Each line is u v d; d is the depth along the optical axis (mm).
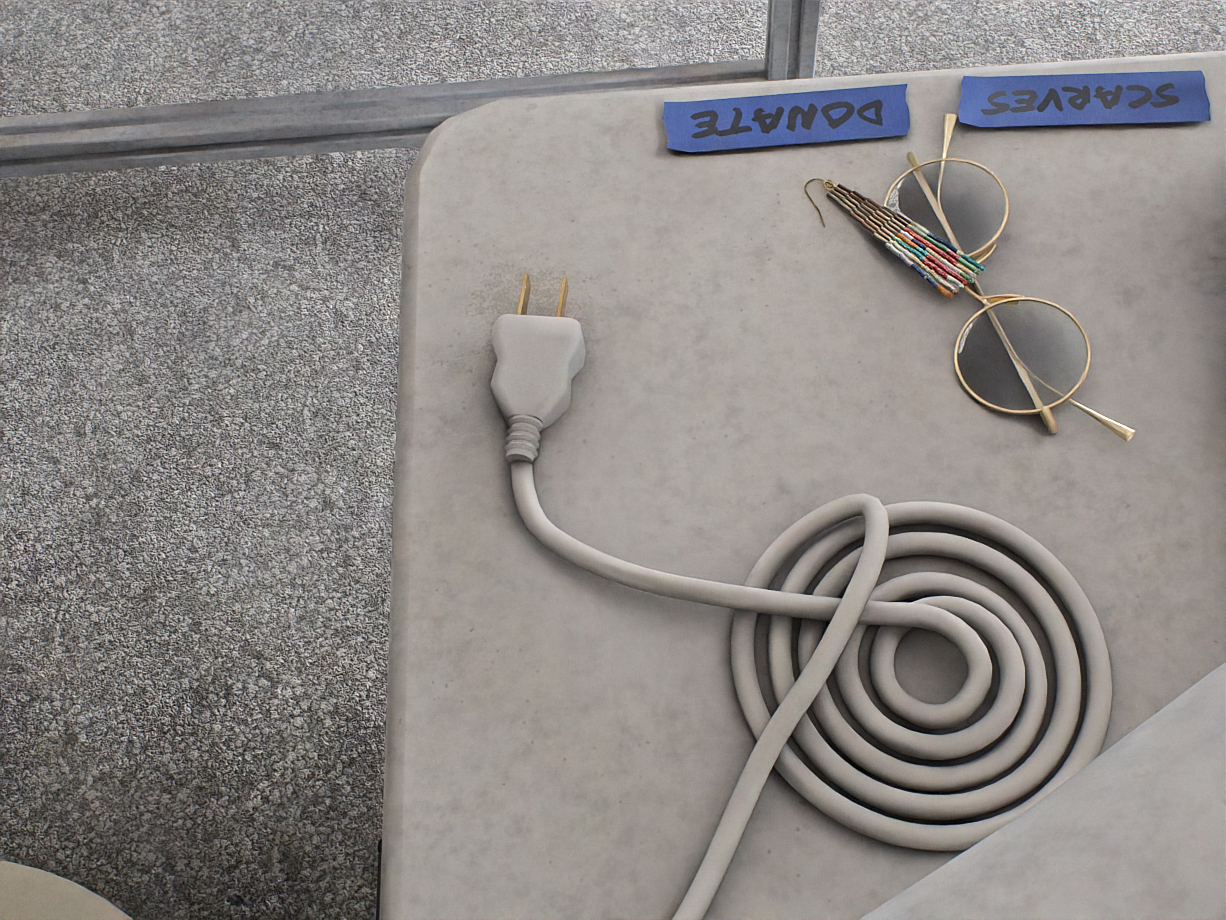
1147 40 1567
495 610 456
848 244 520
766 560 452
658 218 530
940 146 540
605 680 443
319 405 1387
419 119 1270
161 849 1182
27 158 1296
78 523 1336
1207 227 516
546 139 551
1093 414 473
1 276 1483
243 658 1262
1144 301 501
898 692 428
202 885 1166
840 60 1574
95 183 1539
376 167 1531
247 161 1543
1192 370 487
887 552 453
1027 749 422
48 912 805
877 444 479
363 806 1192
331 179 1525
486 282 519
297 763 1213
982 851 202
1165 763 199
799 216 527
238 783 1206
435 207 537
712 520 468
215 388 1402
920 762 425
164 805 1200
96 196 1530
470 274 521
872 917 201
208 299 1456
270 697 1243
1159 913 182
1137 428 477
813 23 1204
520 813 424
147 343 1433
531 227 530
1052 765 418
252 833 1185
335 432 1371
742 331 503
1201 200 522
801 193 532
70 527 1334
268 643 1268
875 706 434
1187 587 448
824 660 423
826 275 513
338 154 1542
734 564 460
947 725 423
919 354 495
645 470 478
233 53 1623
